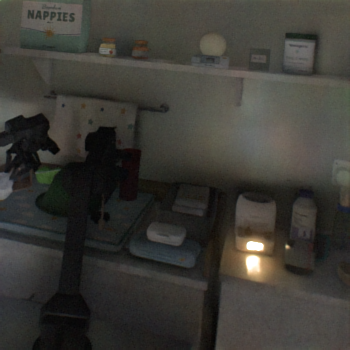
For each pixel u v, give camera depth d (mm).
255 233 1446
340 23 1616
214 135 1742
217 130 1739
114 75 1838
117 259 1308
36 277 1368
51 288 1356
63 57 1676
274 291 1238
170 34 1774
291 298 1239
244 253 1406
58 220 1454
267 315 1257
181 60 1766
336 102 1628
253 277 1269
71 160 1897
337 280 1289
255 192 1710
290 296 1239
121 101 1834
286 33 1563
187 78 1762
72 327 959
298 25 1653
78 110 1799
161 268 1278
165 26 1778
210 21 1733
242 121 1714
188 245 1326
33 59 1757
